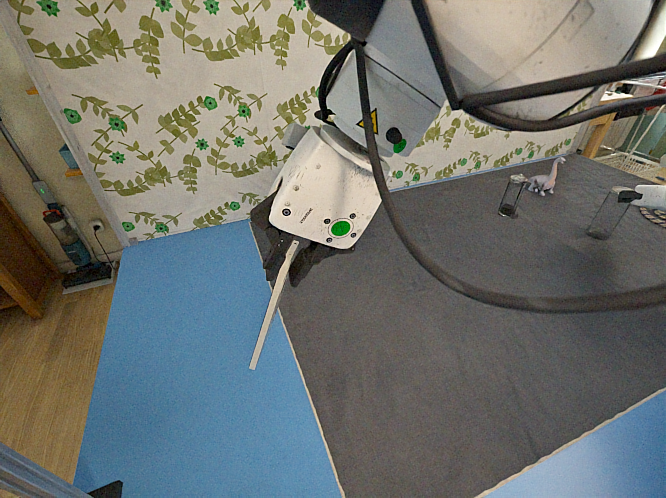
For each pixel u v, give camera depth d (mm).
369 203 305
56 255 2002
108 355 624
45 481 348
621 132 3315
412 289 765
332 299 739
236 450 489
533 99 159
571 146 1457
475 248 893
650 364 602
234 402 548
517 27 129
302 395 558
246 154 905
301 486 451
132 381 580
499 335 656
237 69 777
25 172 1697
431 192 1165
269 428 514
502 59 140
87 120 721
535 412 531
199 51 728
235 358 617
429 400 548
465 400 548
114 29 653
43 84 645
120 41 667
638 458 478
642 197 704
